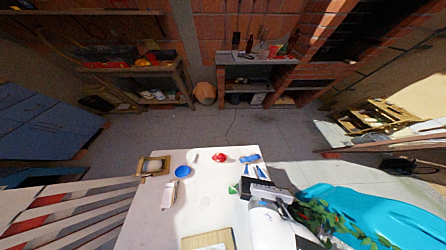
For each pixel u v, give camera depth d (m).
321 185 0.922
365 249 0.514
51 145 0.934
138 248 0.312
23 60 1.010
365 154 1.195
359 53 0.916
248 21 0.905
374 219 0.483
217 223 0.349
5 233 0.211
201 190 0.412
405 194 0.937
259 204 0.205
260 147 1.249
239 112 1.667
